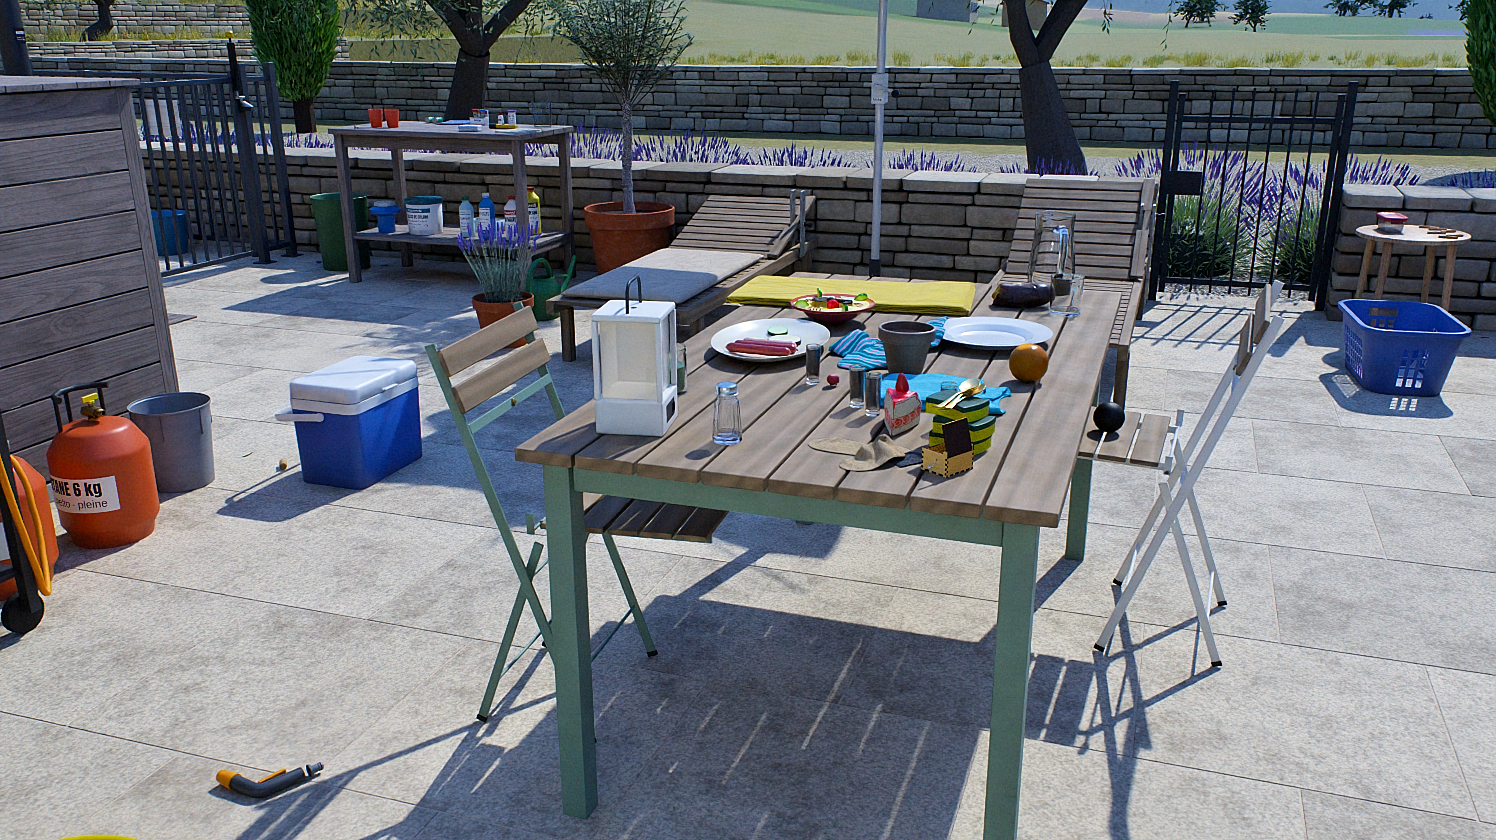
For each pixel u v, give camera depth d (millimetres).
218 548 3471
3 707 2676
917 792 2361
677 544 3481
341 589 3216
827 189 6698
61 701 2697
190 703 2684
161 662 2856
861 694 2704
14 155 3572
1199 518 3058
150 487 3522
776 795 2353
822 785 2384
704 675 2784
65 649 2919
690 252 5947
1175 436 2928
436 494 3858
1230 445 4273
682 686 2739
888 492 1847
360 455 3865
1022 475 1914
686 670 2806
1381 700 2679
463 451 4243
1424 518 3647
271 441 4352
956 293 3076
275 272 7284
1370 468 4051
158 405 3974
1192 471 2677
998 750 1952
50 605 3139
